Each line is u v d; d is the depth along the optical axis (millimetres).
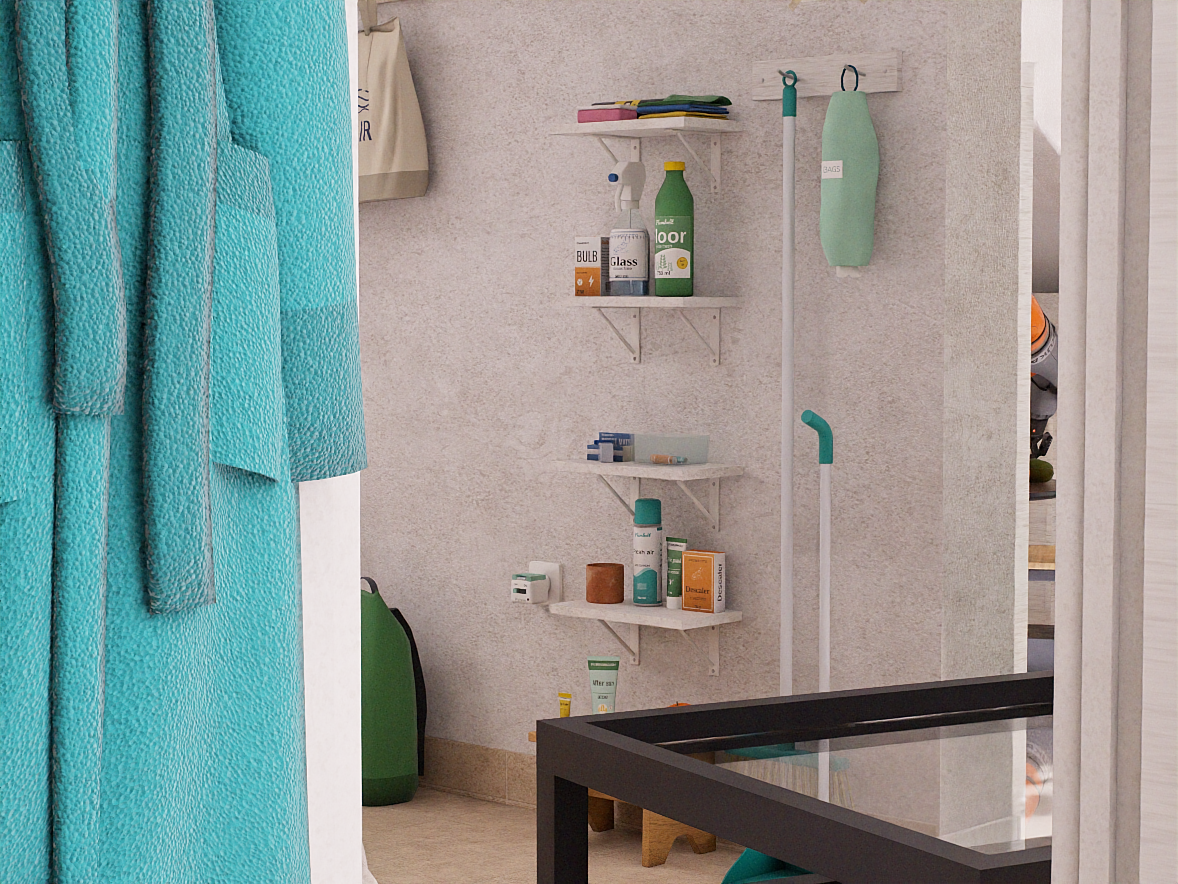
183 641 1109
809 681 4348
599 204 4644
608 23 4607
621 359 4623
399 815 4777
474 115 4865
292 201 1163
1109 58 1933
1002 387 4255
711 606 4411
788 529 4306
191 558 1104
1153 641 1892
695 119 4291
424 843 4536
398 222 5032
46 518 1056
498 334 4847
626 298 4380
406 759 4875
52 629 1064
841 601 4291
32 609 1052
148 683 1095
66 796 1068
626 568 4639
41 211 1043
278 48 1148
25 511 1047
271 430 1148
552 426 4756
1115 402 1944
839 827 2738
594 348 4670
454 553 4962
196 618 1118
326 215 1181
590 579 4554
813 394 4313
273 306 1149
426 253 4979
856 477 4256
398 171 4877
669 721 3435
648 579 4495
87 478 1066
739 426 4432
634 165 4462
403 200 5019
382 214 5064
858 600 4265
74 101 1054
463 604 4951
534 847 4504
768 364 4379
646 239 4452
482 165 4856
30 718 1055
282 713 1171
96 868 1080
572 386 4714
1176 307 1865
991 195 4204
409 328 5024
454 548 4961
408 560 5058
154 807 1098
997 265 4227
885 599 4225
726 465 4427
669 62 4507
